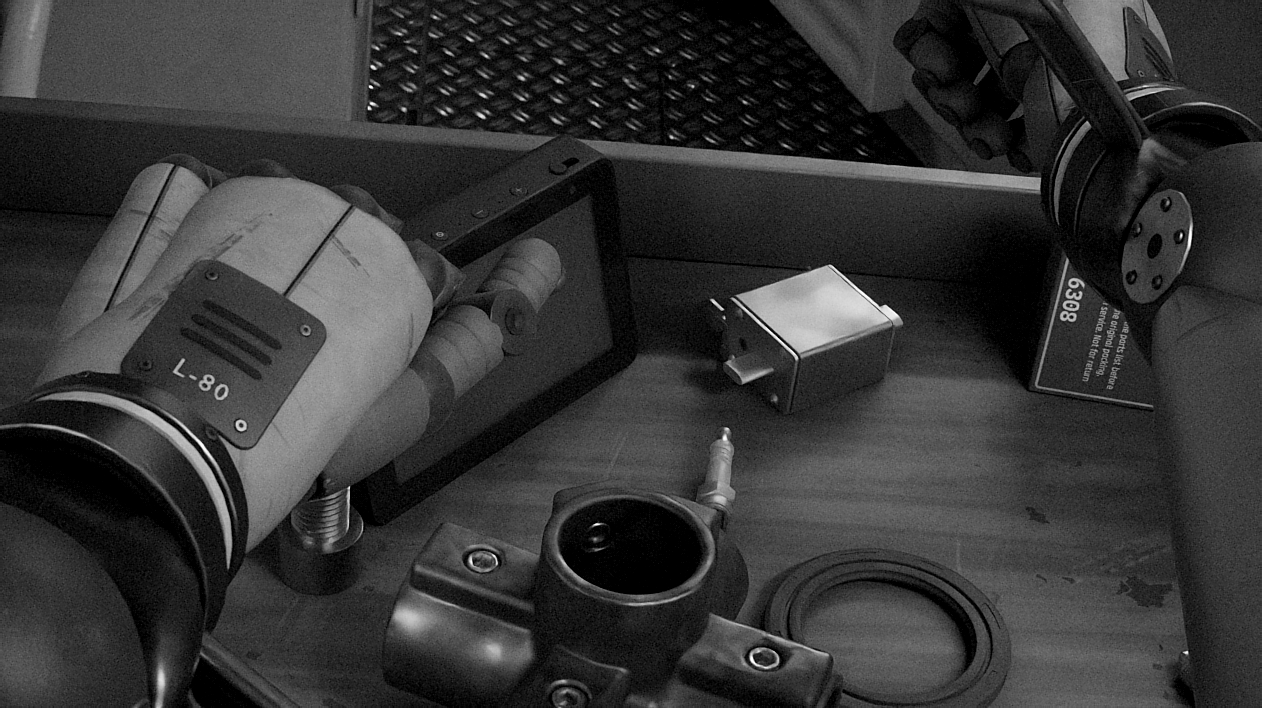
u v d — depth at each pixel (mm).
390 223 637
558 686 760
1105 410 1005
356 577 879
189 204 582
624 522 795
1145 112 685
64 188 1024
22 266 1001
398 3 2854
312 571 865
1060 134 713
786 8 2526
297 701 832
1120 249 665
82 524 489
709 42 2859
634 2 2912
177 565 490
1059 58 653
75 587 446
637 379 988
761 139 2709
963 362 1019
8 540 443
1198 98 689
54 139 1009
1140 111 686
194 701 490
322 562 863
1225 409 600
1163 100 688
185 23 1942
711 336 1015
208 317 552
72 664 437
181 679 480
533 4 2883
